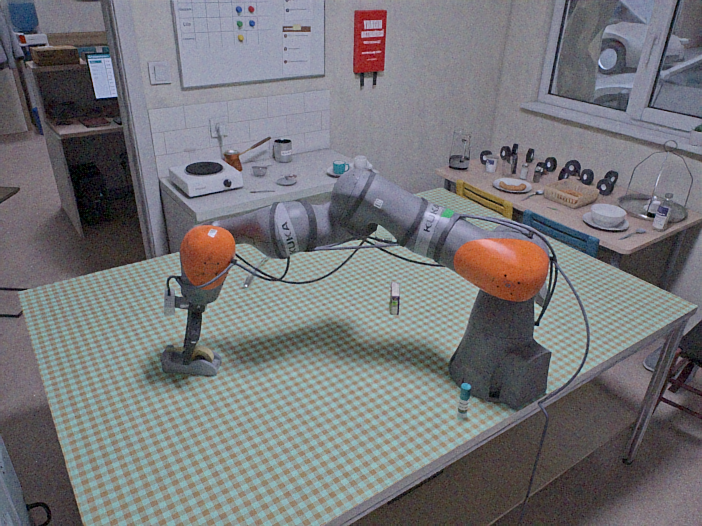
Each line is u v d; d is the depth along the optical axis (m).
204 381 1.469
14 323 2.962
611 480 2.166
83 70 4.032
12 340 2.833
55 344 1.589
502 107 3.490
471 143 3.536
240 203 2.211
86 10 6.378
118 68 2.198
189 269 1.308
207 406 1.388
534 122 3.324
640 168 2.867
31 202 4.394
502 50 3.355
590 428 2.095
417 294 1.887
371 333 1.681
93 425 1.321
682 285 2.848
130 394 1.418
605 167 3.025
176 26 2.207
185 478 1.195
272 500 1.153
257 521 1.109
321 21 2.564
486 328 1.394
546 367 1.410
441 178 3.506
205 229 1.291
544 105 3.255
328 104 2.781
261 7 2.374
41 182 4.781
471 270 1.293
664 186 2.790
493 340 1.387
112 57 2.204
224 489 1.173
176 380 1.470
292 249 1.358
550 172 3.141
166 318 1.719
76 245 3.772
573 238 2.439
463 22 3.085
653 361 2.752
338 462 1.245
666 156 2.518
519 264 1.241
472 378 1.443
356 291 1.893
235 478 1.199
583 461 2.245
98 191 3.963
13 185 4.701
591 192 2.879
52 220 4.111
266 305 1.800
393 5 2.773
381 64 2.829
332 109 2.815
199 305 1.390
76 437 1.287
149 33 2.172
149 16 2.147
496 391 1.444
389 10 2.771
